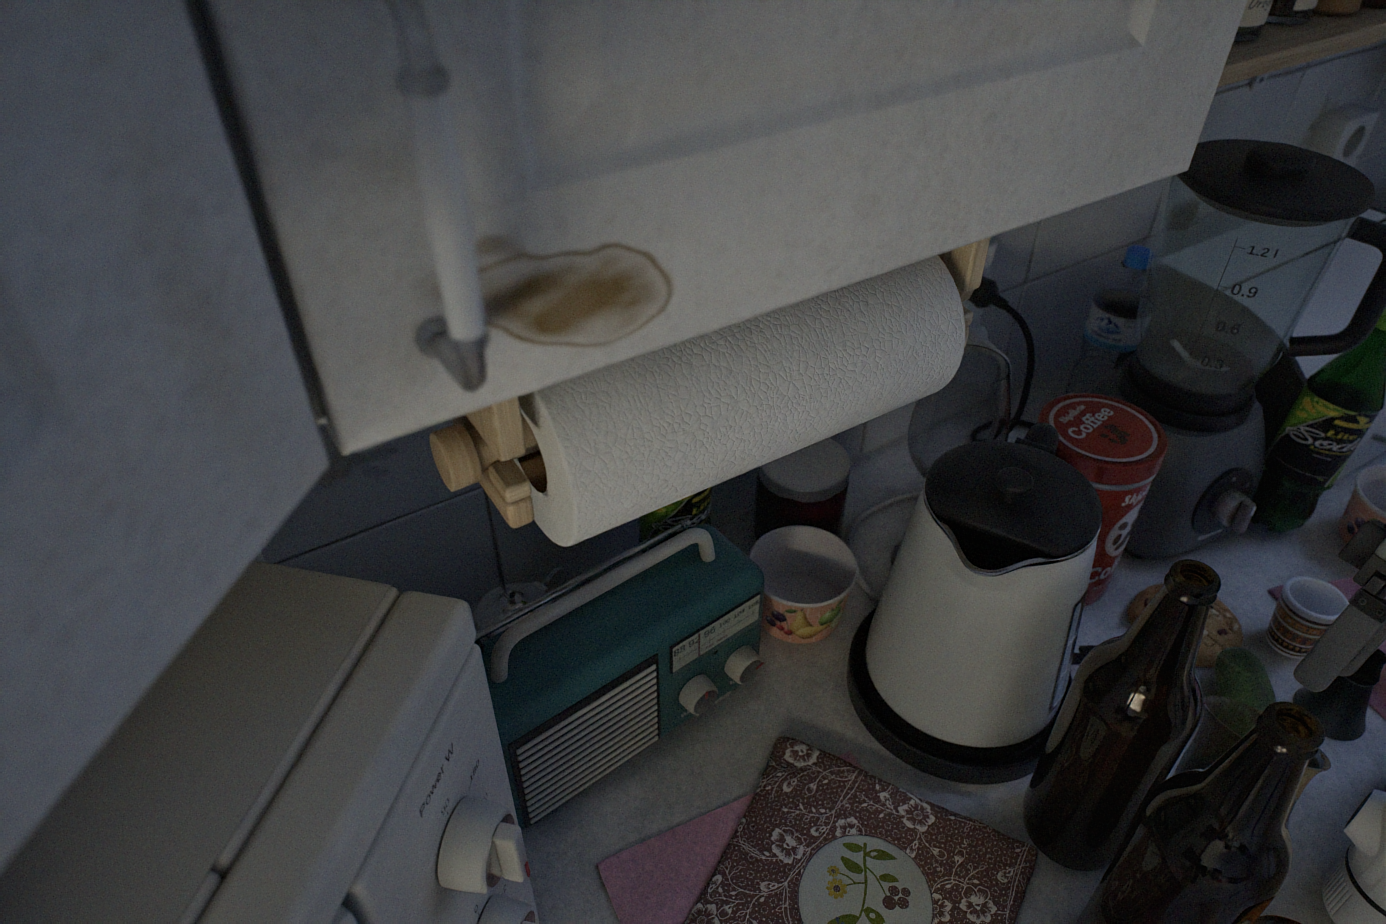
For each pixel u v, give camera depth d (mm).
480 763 453
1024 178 376
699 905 634
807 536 851
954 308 472
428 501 726
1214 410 828
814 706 769
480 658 433
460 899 453
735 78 278
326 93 218
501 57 235
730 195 299
